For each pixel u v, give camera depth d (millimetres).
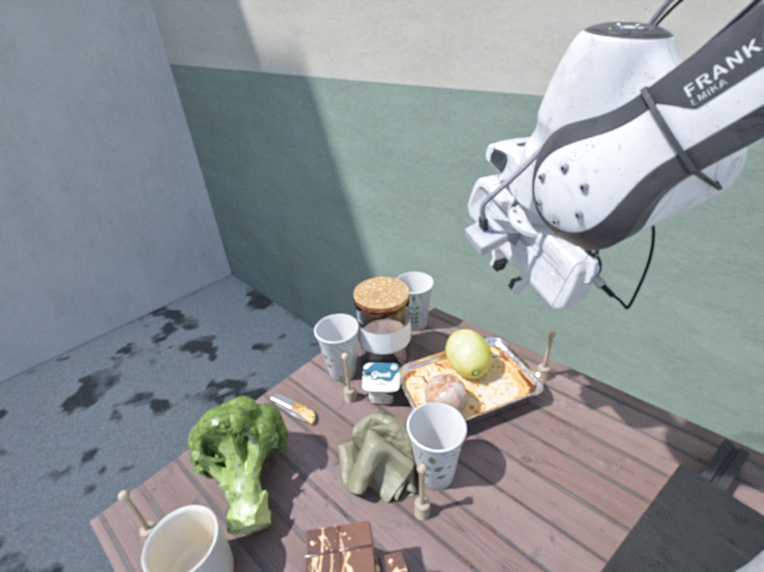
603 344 1078
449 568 529
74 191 1981
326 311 2049
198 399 1868
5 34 1654
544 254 500
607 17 785
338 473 645
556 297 497
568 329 1132
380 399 738
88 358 2142
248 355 2087
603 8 784
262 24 1471
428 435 634
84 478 1580
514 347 851
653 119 266
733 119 236
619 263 962
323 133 1492
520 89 950
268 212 2029
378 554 495
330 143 1489
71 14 1770
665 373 998
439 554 543
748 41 224
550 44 870
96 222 2088
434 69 1079
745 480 602
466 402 667
